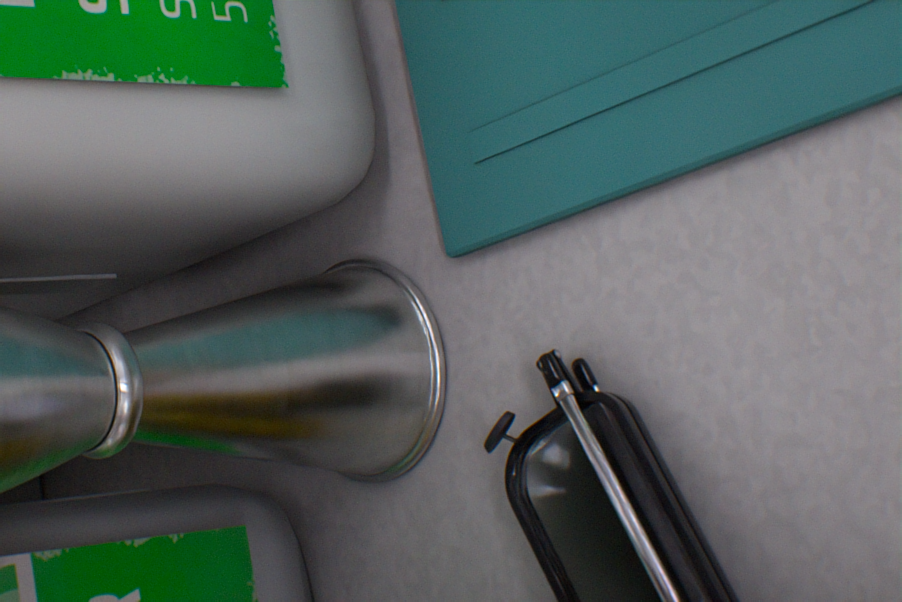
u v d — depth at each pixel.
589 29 0.379
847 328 0.343
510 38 0.394
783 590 0.353
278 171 0.400
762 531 0.356
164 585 0.407
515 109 0.393
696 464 0.366
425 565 0.416
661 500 0.362
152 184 0.383
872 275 0.340
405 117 0.421
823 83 0.342
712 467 0.364
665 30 0.366
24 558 0.389
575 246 0.387
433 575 0.415
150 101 0.379
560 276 0.390
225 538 0.419
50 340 0.366
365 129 0.414
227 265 0.463
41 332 0.366
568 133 0.383
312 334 0.401
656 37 0.368
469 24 0.402
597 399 0.372
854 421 0.342
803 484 0.350
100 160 0.373
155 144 0.380
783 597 0.353
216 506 0.427
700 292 0.366
